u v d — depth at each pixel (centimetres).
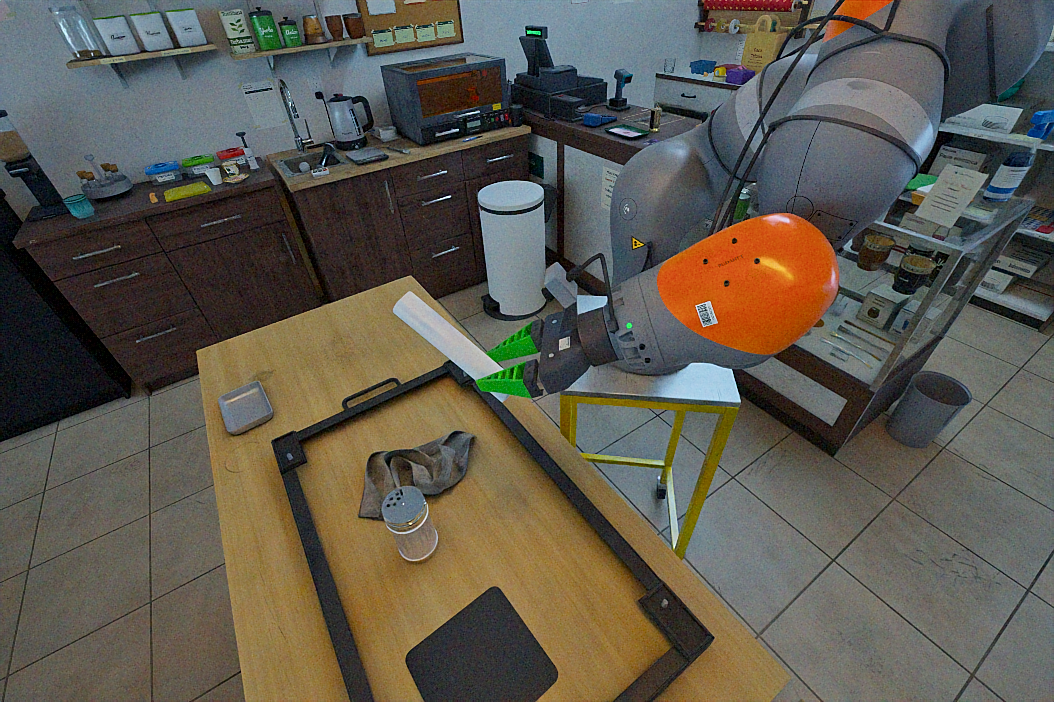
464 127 242.3
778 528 161.8
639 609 64.2
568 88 251.8
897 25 41.2
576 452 85.6
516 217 228.6
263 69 224.0
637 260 84.7
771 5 300.1
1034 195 241.8
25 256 193.6
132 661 140.6
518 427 87.8
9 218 194.2
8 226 190.5
